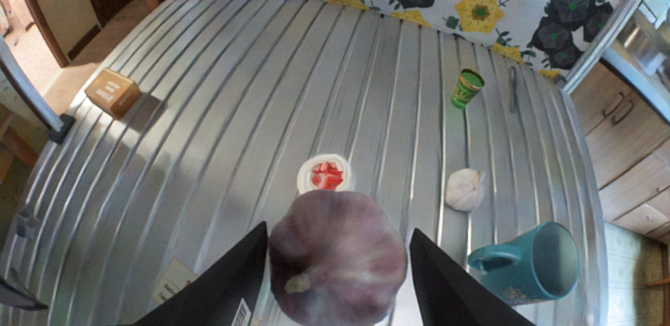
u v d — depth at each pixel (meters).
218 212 0.317
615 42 0.488
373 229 0.091
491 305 0.061
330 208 0.094
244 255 0.077
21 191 0.595
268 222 0.313
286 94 0.410
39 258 0.217
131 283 0.256
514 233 0.354
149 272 0.259
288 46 0.468
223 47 0.453
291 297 0.084
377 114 0.411
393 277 0.088
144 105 0.372
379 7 0.553
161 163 0.329
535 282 0.210
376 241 0.089
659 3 0.486
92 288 0.228
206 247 0.297
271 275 0.093
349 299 0.082
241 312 0.072
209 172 0.333
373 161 0.370
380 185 0.354
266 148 0.361
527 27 0.478
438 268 0.078
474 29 0.533
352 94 0.425
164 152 0.338
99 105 0.337
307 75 0.435
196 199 0.313
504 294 0.258
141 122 0.356
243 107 0.389
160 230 0.286
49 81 1.274
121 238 0.270
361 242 0.087
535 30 0.475
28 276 0.196
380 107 0.419
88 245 0.254
